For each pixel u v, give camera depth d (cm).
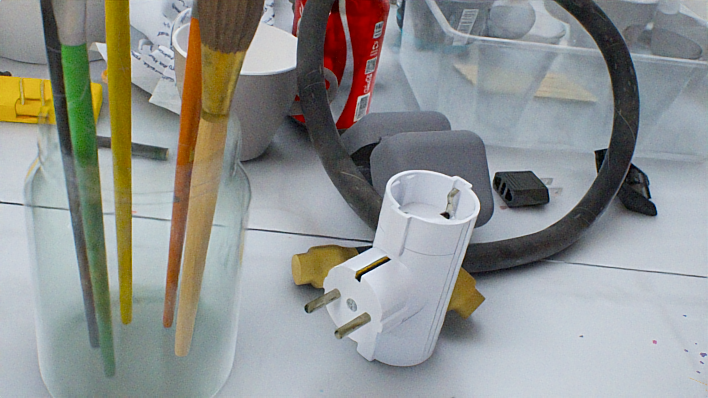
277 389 33.7
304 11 45.8
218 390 33.1
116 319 35.8
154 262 39.6
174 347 34.8
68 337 34.3
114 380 32.7
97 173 25.5
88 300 31.4
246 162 49.4
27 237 39.6
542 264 45.2
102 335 30.3
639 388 37.6
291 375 34.5
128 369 33.4
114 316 36.0
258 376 34.2
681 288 45.5
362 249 40.2
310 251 39.4
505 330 39.6
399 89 63.1
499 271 43.9
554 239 44.9
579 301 42.8
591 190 48.1
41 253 38.8
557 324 40.7
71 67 22.7
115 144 29.7
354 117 53.7
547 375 37.3
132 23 56.4
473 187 42.8
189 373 33.7
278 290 39.3
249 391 33.4
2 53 56.1
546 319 40.9
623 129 49.3
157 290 37.9
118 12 26.8
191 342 35.3
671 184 56.7
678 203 54.4
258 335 36.4
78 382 32.3
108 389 32.3
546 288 43.3
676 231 51.0
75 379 32.4
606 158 49.3
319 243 43.3
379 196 40.4
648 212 52.0
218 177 28.3
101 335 30.3
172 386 32.9
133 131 50.4
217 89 25.8
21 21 54.3
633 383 37.8
